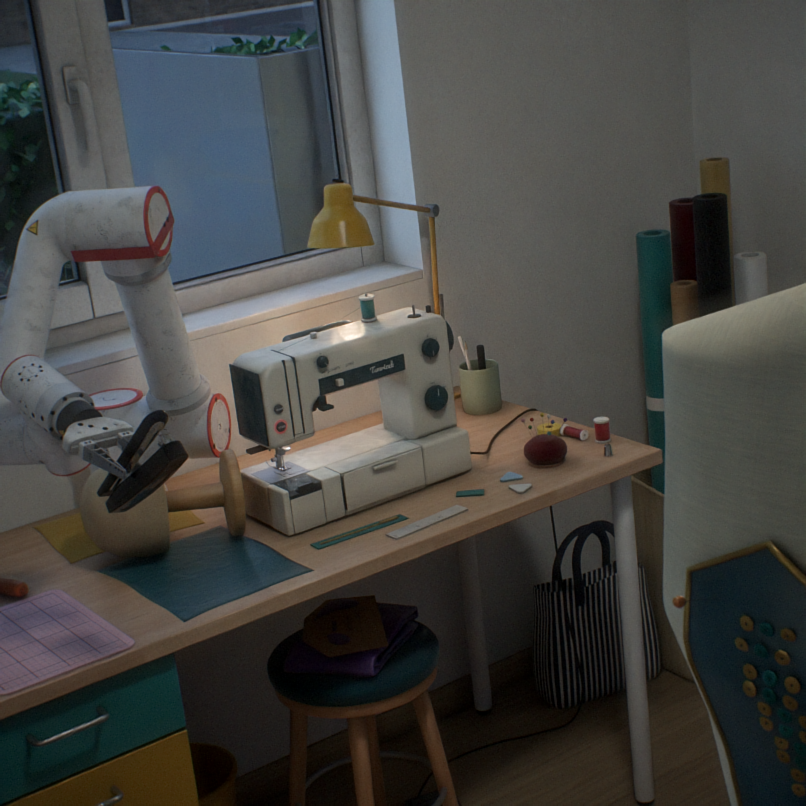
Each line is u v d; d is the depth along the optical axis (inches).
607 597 143.92
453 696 146.53
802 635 37.05
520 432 127.00
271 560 107.95
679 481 40.58
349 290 132.19
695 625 39.40
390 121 134.29
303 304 129.87
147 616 101.70
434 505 114.34
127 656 97.17
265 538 111.77
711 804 128.85
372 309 116.60
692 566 39.46
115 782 99.16
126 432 94.21
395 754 126.56
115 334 125.77
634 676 125.86
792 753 38.66
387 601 140.52
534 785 133.99
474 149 136.91
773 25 140.33
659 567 146.69
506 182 139.56
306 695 113.37
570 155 143.16
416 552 108.58
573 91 142.01
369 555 107.15
